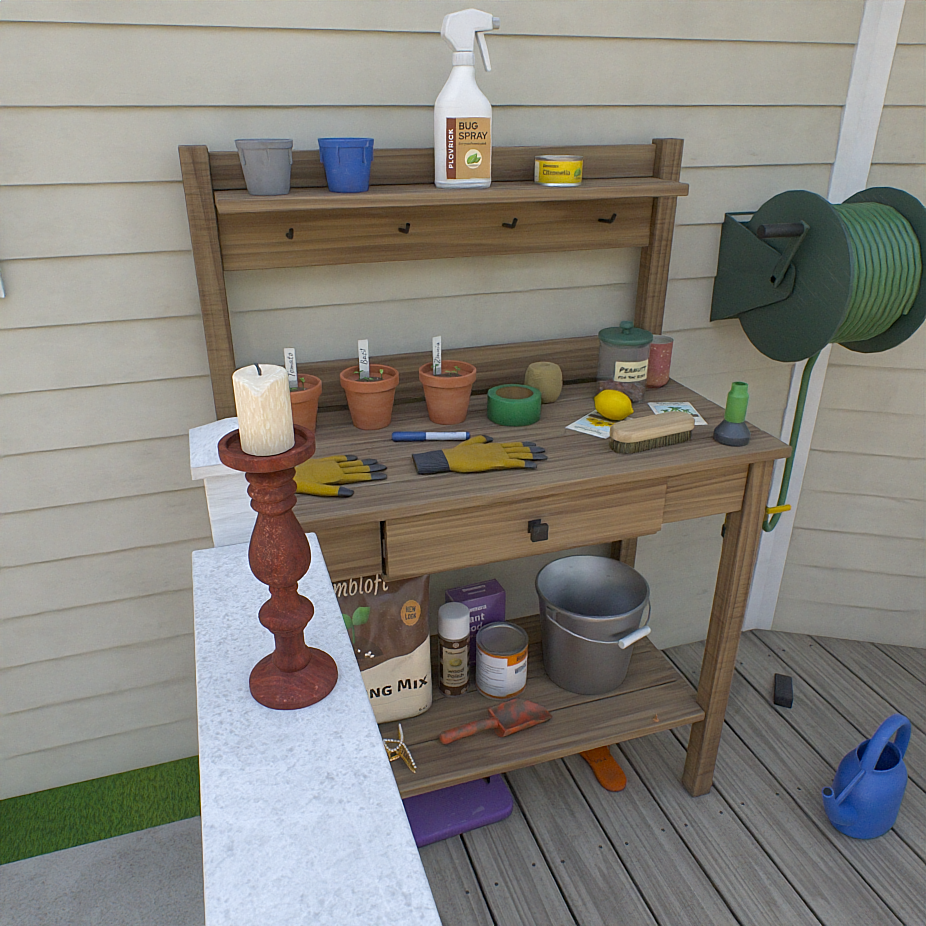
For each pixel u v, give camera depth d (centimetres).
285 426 56.9
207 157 124.2
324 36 129.3
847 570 211.8
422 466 123.0
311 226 135.0
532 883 151.4
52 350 135.8
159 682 169.5
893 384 188.6
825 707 195.3
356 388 134.9
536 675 170.1
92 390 140.8
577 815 165.8
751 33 151.5
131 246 132.6
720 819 164.9
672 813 166.3
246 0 123.5
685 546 203.2
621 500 128.0
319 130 134.8
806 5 153.0
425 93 137.4
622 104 149.2
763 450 132.2
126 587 158.1
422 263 150.1
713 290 173.2
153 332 139.9
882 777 156.1
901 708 195.0
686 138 156.5
